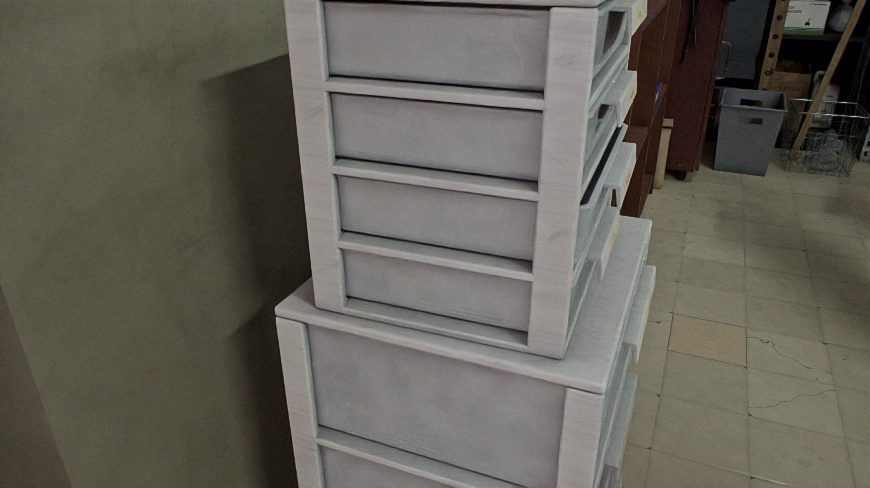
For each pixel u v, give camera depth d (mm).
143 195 721
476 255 687
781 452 1413
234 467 970
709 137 3434
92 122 645
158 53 708
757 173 2958
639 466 1378
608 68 697
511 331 714
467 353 697
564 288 643
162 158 738
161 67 715
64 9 598
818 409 1538
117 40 656
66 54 607
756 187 2834
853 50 3260
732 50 3201
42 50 585
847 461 1389
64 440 677
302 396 828
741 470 1367
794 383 1625
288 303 788
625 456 1404
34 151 594
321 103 654
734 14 3136
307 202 713
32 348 625
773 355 1731
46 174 608
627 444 1437
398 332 731
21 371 635
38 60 583
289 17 626
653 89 1967
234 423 951
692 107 2744
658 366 1689
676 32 2470
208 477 915
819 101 3045
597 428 671
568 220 611
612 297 798
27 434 685
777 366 1688
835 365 1691
